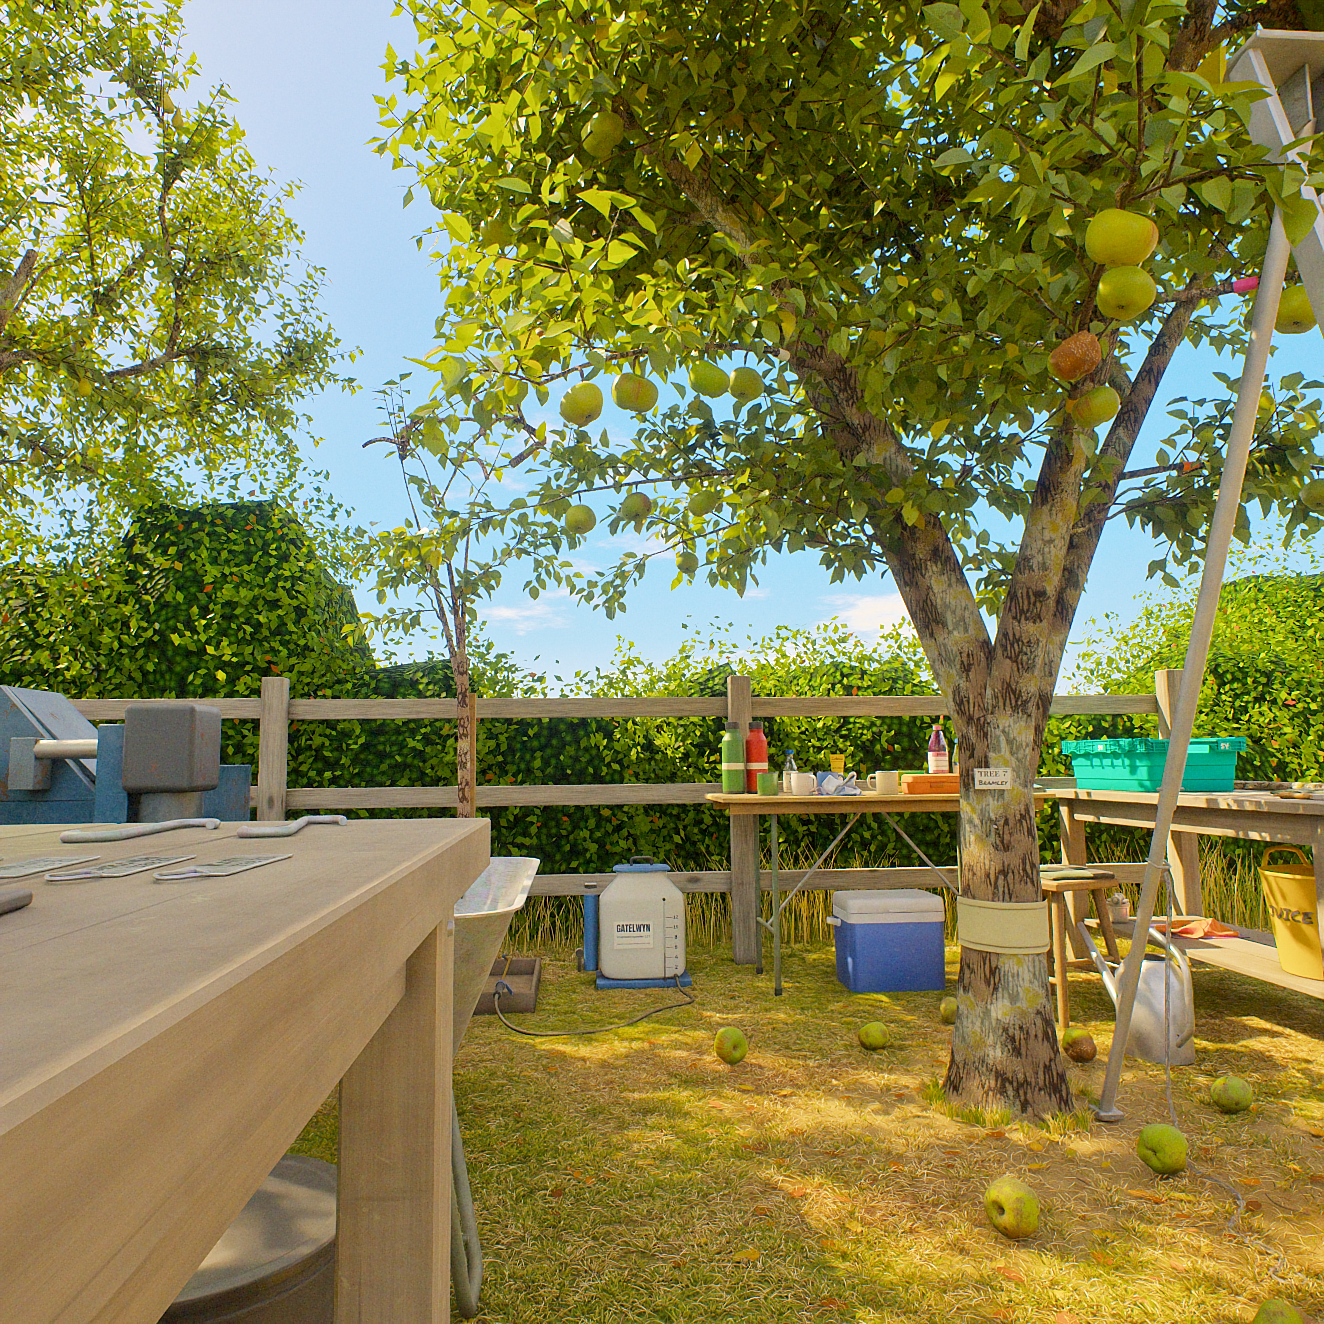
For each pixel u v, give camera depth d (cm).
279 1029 25.6
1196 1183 189.8
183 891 37.5
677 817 497.7
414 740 479.8
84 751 237.9
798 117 251.8
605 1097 241.2
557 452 284.9
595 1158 204.0
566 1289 153.4
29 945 26.3
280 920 30.1
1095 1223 175.3
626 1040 294.7
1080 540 263.3
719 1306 148.6
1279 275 169.0
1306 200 127.3
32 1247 14.0
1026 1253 163.0
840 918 361.4
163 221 491.7
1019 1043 226.2
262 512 500.0
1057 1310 145.7
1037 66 131.5
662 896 364.5
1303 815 267.4
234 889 37.9
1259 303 171.7
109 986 21.2
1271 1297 149.2
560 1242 167.8
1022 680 234.3
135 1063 17.3
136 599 470.0
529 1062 274.0
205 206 549.2
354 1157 74.8
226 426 566.3
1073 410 189.8
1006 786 234.1
